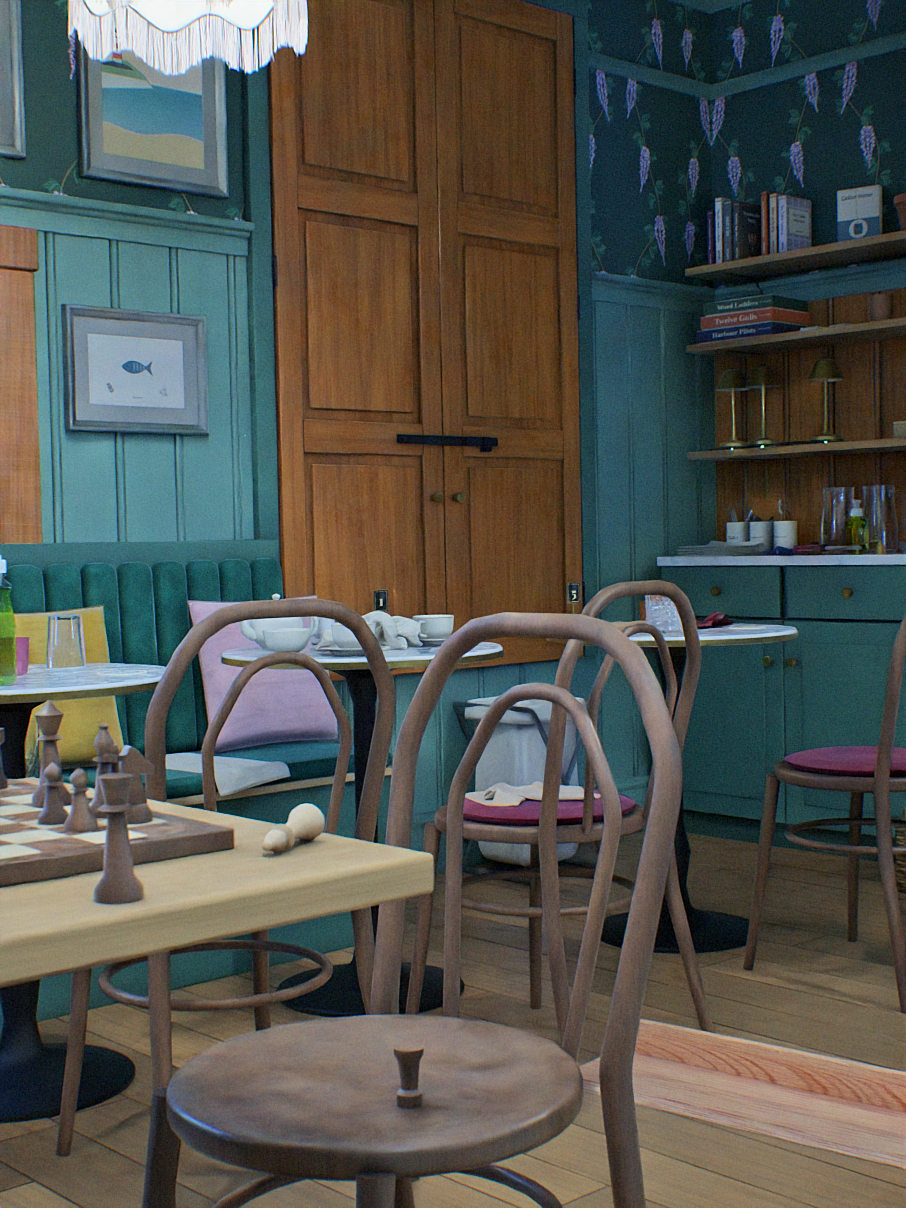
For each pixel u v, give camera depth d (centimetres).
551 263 497.5
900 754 352.8
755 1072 281.9
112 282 397.6
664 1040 293.5
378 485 452.0
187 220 406.7
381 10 449.9
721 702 507.5
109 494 397.7
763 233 516.5
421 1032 170.2
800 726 486.4
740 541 534.9
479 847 469.6
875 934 389.0
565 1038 163.0
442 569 468.4
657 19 533.8
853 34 511.2
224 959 362.2
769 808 355.6
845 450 494.8
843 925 398.5
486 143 478.0
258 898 107.3
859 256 500.0
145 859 116.2
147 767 124.7
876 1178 242.8
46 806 124.4
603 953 376.3
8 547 372.7
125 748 124.2
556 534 501.0
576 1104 150.0
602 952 377.3
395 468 456.1
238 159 421.9
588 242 508.6
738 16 543.3
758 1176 244.2
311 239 434.7
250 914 106.9
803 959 367.5
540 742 456.7
